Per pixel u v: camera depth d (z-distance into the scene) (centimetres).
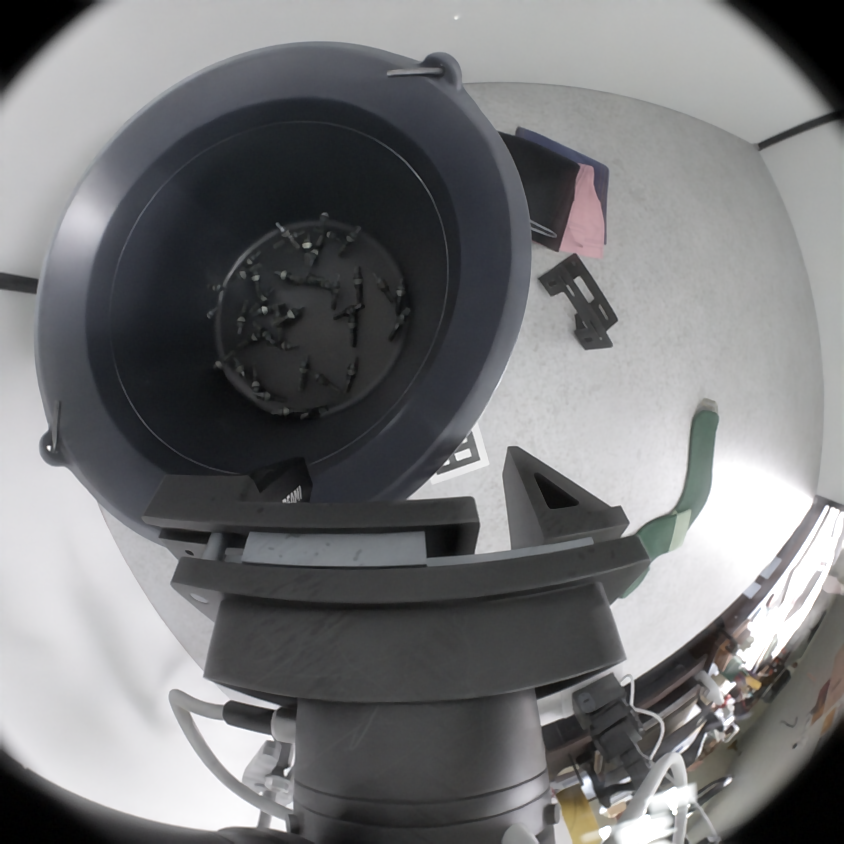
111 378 17.3
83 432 13.7
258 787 15.9
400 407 17.7
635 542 5.6
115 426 16.0
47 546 22.3
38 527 21.8
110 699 18.9
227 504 7.0
